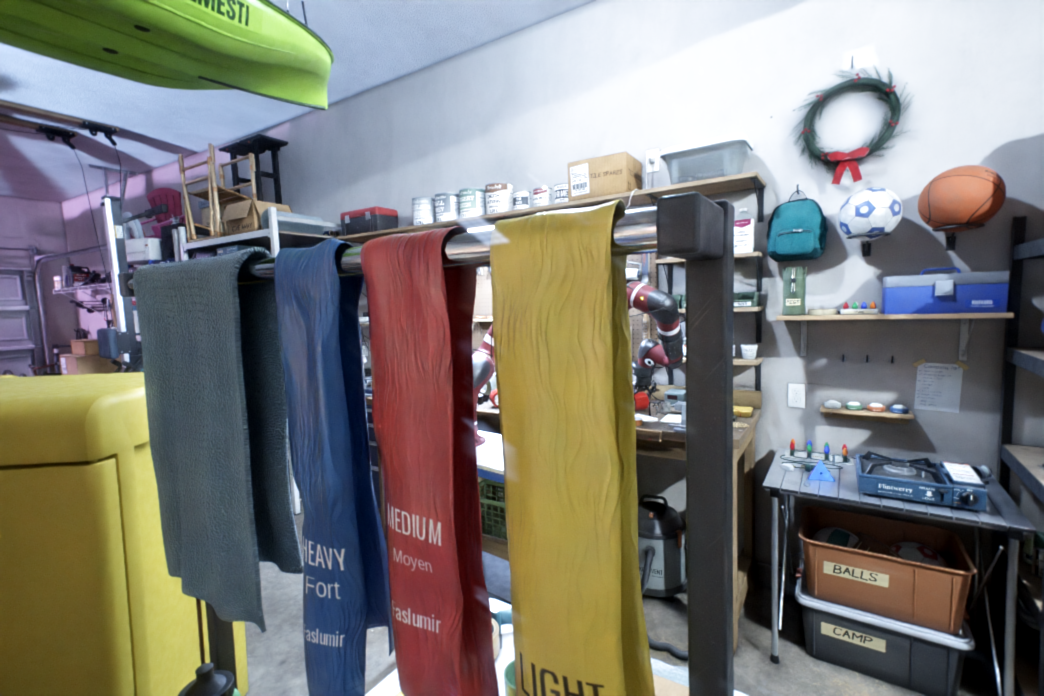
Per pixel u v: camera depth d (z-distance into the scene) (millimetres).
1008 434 1985
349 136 3889
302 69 1711
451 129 3344
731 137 2172
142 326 584
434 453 364
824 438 2342
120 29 1350
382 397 385
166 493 598
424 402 359
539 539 306
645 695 319
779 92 2304
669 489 2771
